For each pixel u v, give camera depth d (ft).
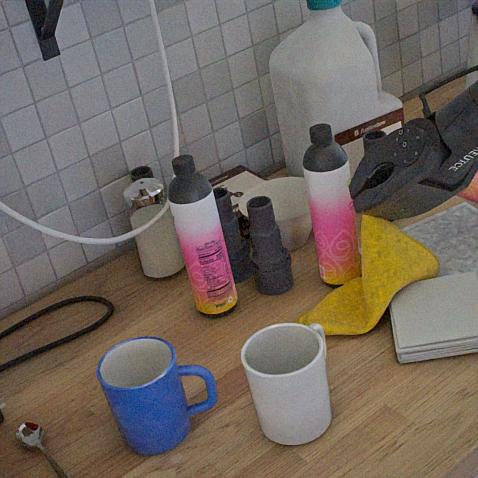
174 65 3.915
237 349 3.264
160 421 2.789
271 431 2.780
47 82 3.566
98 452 2.932
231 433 2.889
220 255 3.325
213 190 3.540
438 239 3.613
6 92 3.473
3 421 3.165
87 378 3.286
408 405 2.845
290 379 2.619
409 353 2.986
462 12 4.989
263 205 3.432
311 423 2.740
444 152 2.862
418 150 2.859
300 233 3.698
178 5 3.825
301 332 2.815
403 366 3.010
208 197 3.198
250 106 4.262
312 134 3.161
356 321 3.248
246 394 3.040
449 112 2.814
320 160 3.172
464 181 2.980
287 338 2.852
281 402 2.673
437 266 3.326
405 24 4.736
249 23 4.095
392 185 2.931
